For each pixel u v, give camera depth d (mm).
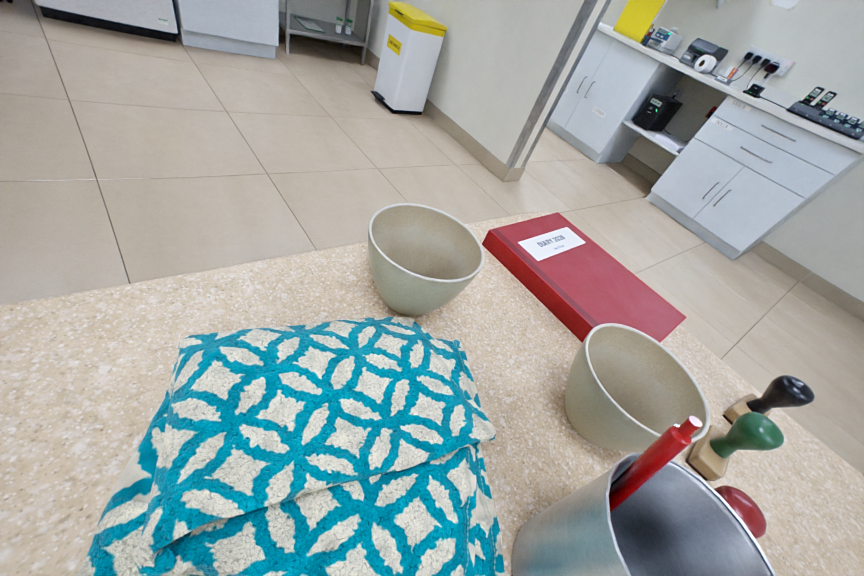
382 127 2491
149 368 242
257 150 1851
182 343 234
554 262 440
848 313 2767
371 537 196
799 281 2918
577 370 284
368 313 330
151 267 1210
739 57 2887
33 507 185
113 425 215
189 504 164
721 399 401
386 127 2511
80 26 2119
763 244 3019
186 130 1779
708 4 2956
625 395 332
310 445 208
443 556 202
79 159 1437
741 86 2899
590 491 187
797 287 2833
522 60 2177
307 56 2962
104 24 2176
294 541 184
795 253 2902
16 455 196
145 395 231
